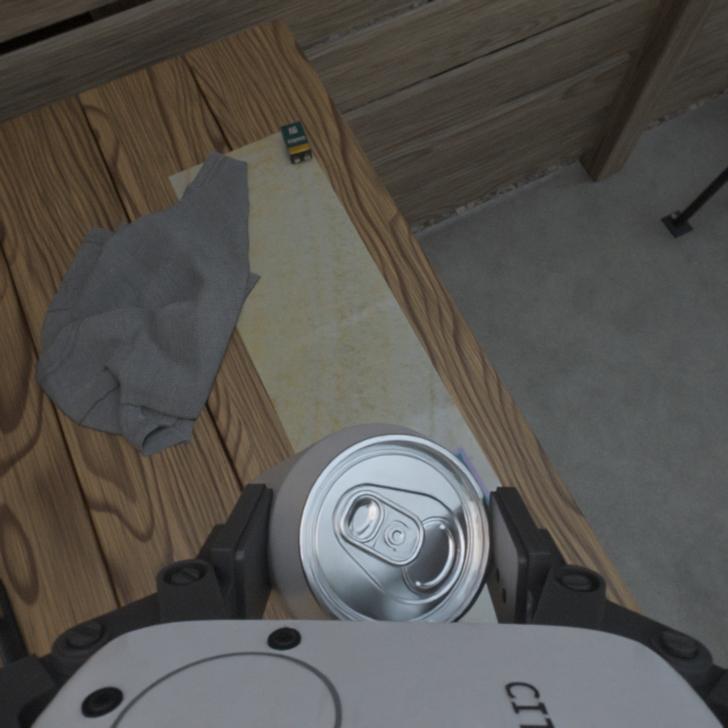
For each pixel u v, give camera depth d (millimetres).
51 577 553
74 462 590
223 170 694
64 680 110
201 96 741
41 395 613
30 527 569
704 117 1774
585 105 1453
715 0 1206
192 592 122
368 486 163
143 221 660
